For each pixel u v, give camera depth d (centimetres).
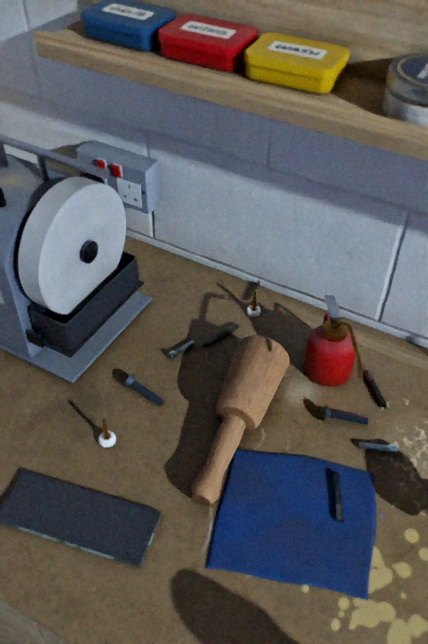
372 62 79.1
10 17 106.4
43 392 97.7
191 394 97.7
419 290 99.1
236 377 91.3
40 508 83.0
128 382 97.0
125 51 82.0
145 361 102.4
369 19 76.2
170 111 101.8
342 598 76.0
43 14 102.5
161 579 77.5
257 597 76.1
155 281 116.1
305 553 79.8
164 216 117.5
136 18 84.9
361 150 89.3
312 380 99.5
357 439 92.1
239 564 78.8
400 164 87.7
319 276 107.6
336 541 81.0
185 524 82.6
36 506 83.2
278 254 109.2
